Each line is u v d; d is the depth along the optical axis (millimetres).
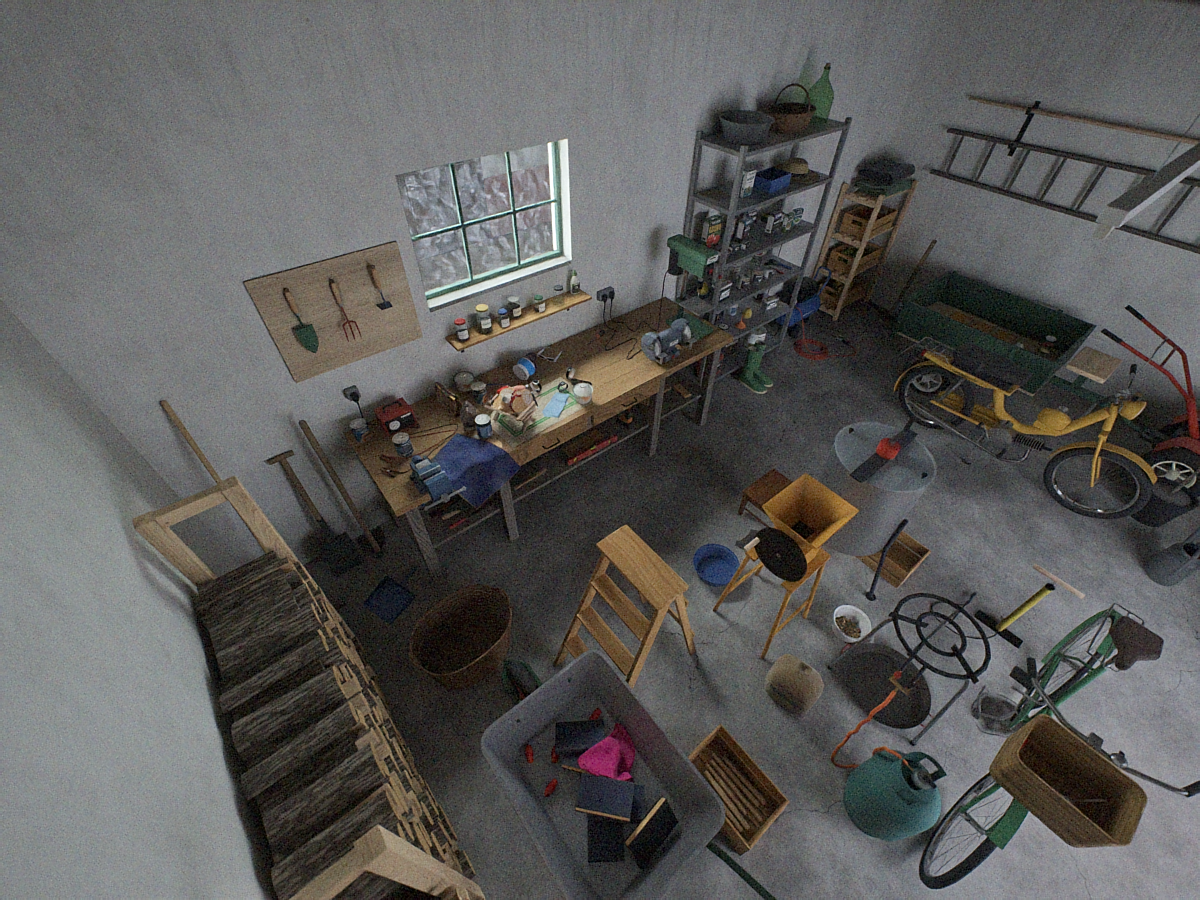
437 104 2359
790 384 4812
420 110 2329
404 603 3198
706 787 2035
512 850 2357
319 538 3344
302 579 2119
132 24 1670
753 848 2377
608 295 3710
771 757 2639
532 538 3557
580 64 2674
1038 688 1938
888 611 3218
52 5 1553
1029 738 1980
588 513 3716
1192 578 3421
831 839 2405
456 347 3007
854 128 4545
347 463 3154
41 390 1748
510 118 2603
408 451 2858
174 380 2315
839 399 4669
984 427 3872
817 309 5408
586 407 3198
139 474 2232
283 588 2034
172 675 1550
